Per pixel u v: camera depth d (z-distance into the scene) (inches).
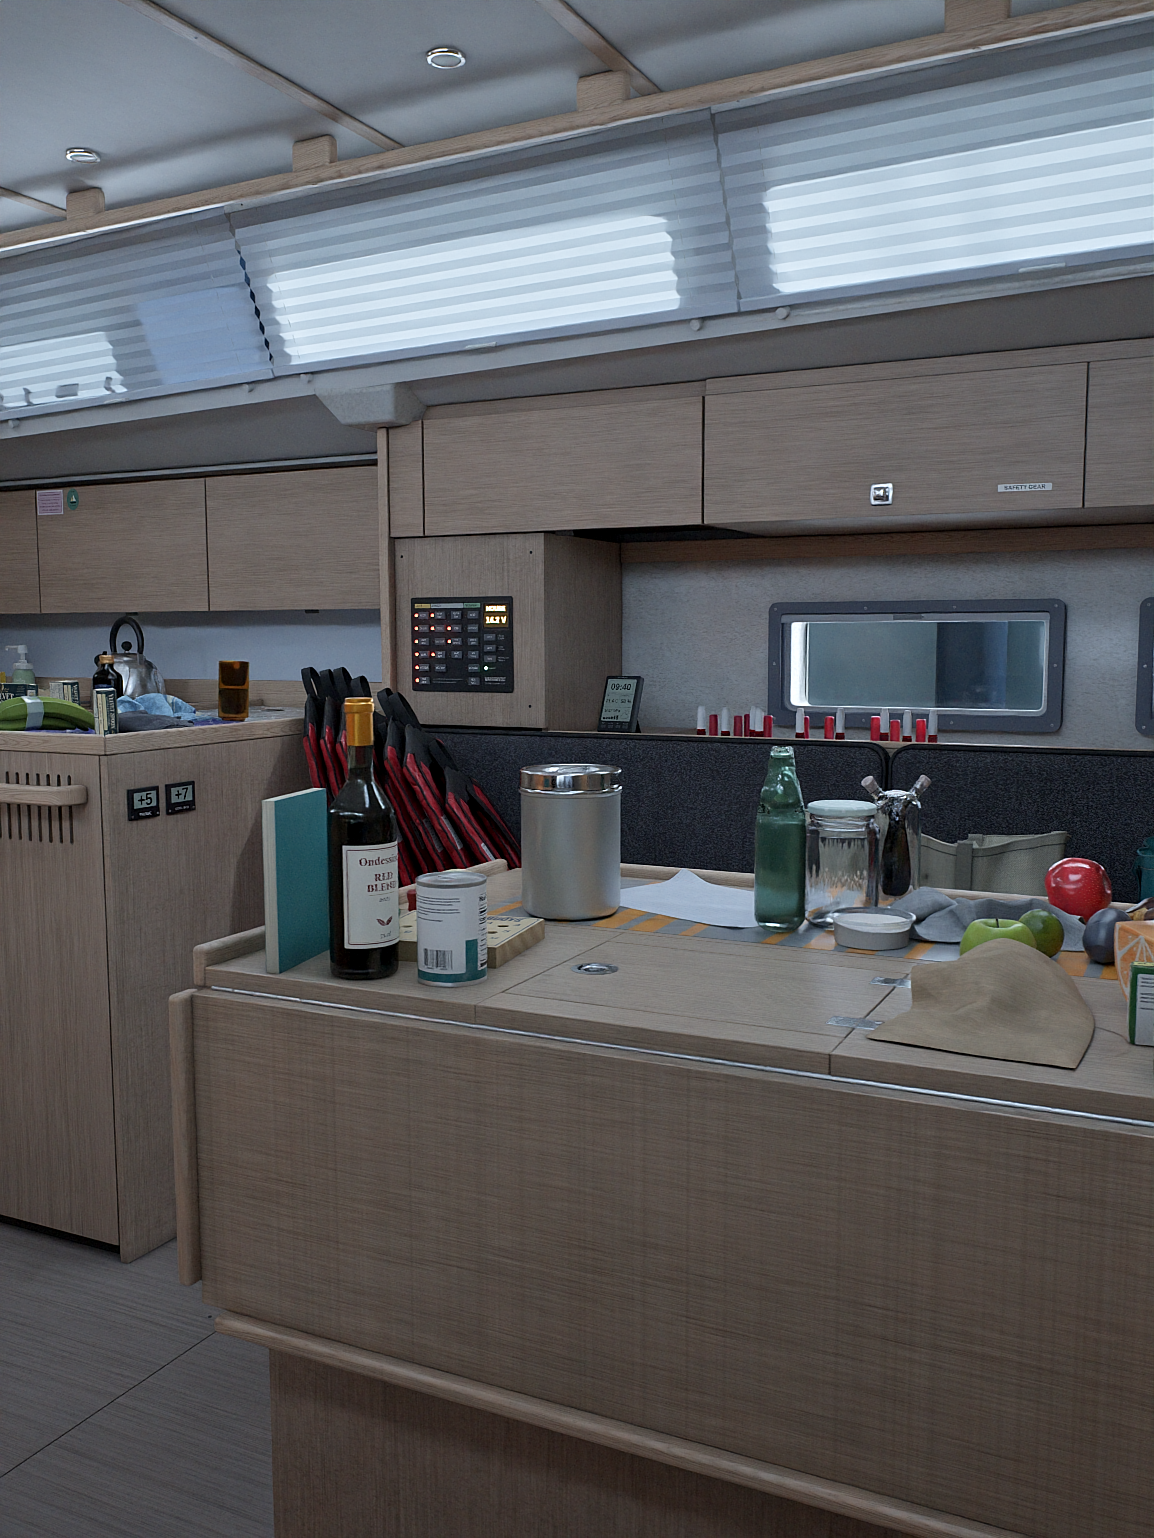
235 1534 64.60
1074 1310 42.97
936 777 95.76
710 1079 47.86
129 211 104.41
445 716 116.61
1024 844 81.44
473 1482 57.30
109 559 142.73
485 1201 52.65
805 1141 46.49
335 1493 60.80
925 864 83.48
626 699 114.27
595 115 85.05
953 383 94.49
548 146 94.05
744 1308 48.13
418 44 80.82
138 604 141.53
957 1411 45.01
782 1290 47.41
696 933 65.28
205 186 106.24
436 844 96.41
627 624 125.27
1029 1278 43.51
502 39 80.19
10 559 149.23
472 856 96.40
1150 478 89.49
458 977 55.55
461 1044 52.45
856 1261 46.08
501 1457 56.53
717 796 103.14
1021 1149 43.23
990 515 97.20
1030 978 50.78
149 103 89.63
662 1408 50.02
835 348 96.14
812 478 99.59
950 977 51.22
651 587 123.84
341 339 109.09
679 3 75.69
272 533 132.87
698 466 103.44
